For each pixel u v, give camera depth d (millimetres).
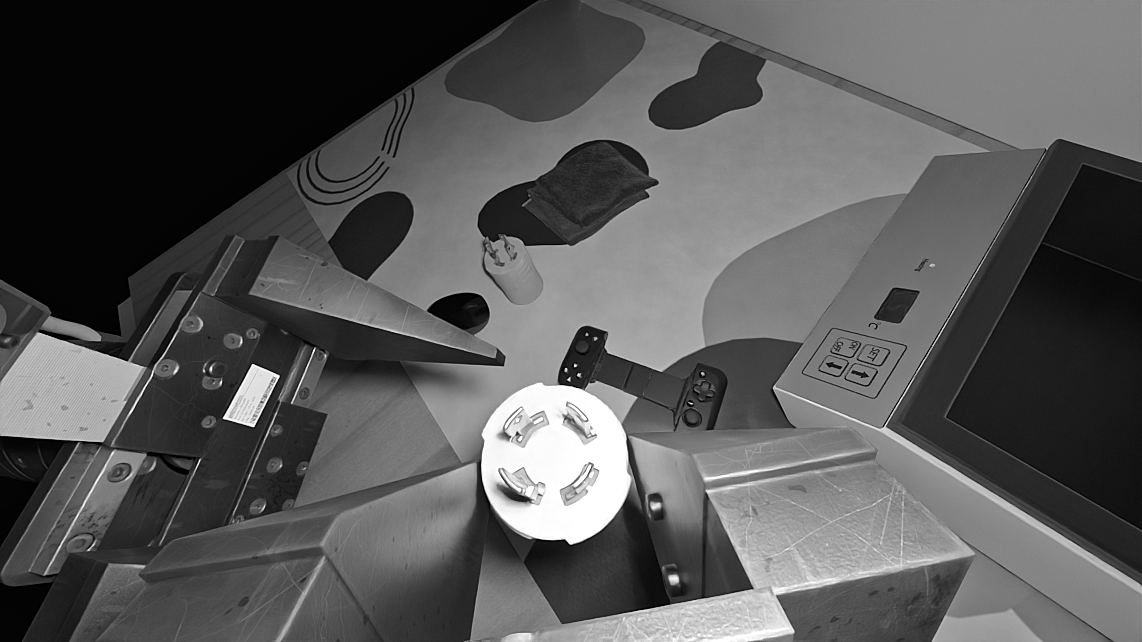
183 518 128
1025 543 249
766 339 419
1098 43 361
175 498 136
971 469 237
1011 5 389
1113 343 322
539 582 361
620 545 361
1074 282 349
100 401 112
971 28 423
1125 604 225
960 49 442
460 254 555
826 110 541
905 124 505
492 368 467
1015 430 310
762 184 507
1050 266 359
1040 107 421
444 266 551
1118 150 396
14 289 92
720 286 456
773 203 492
